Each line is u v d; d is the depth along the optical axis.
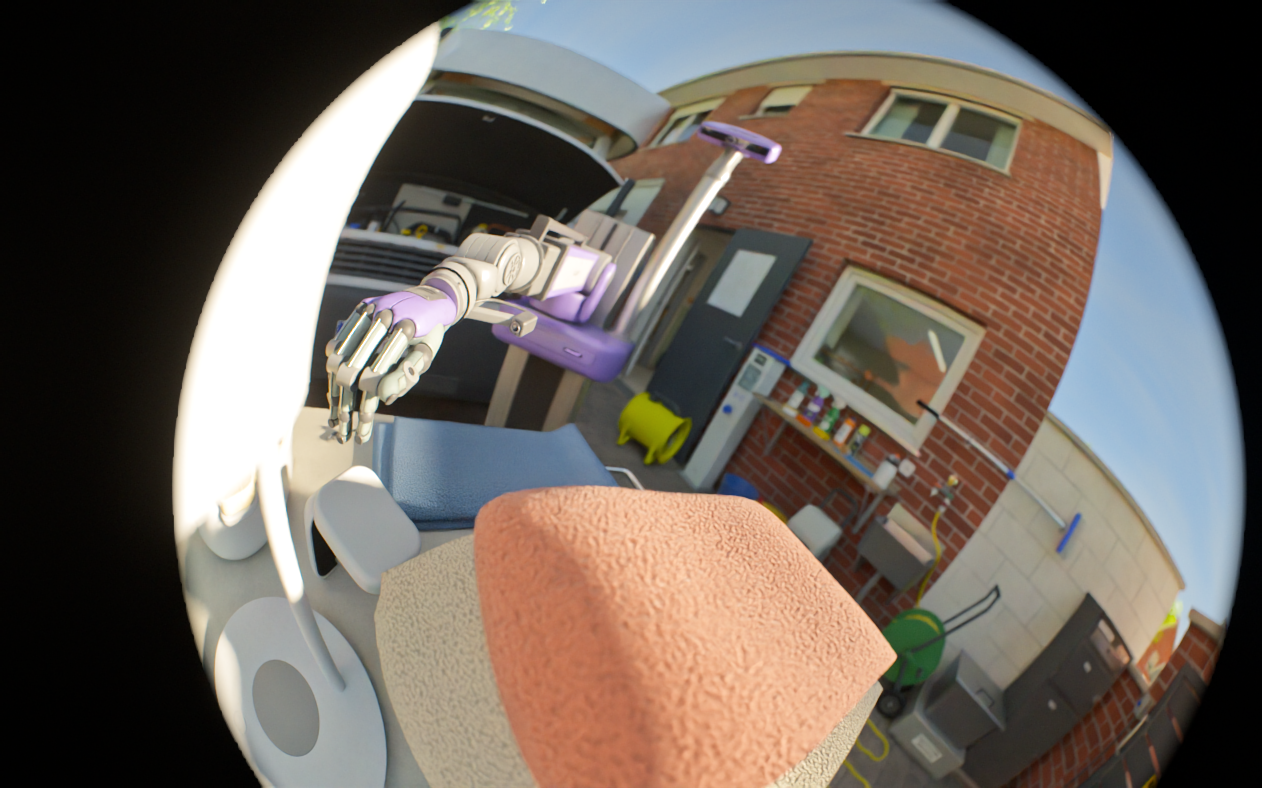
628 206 4.375
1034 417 1.453
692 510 0.214
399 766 0.114
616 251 0.840
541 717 0.095
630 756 0.088
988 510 1.652
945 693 1.293
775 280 2.441
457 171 0.972
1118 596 0.950
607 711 0.098
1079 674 0.874
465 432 0.431
